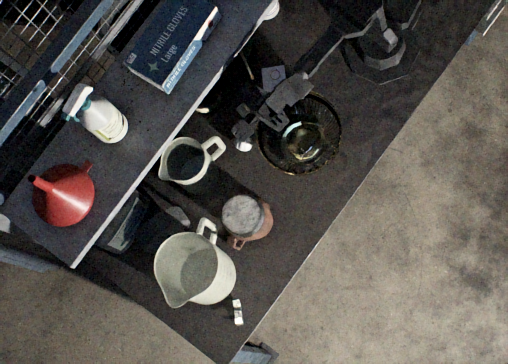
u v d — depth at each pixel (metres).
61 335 3.429
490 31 3.423
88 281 3.460
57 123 2.607
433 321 3.212
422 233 3.290
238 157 2.532
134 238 2.519
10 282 3.512
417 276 3.258
